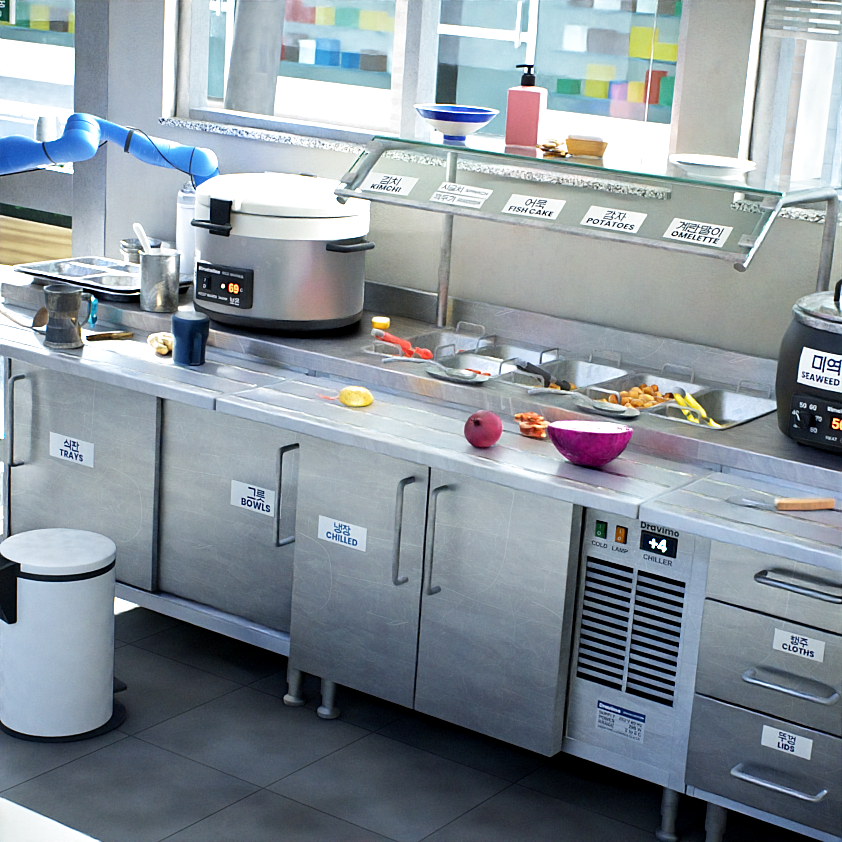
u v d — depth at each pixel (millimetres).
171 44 4907
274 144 4730
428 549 3877
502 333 4393
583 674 3868
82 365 4035
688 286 4118
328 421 3698
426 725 4310
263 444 4268
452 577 3916
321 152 4647
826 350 3427
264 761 4057
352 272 4267
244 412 3785
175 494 4462
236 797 3877
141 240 4327
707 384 4050
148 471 4468
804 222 3931
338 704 4393
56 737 4073
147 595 4538
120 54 4982
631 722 3783
